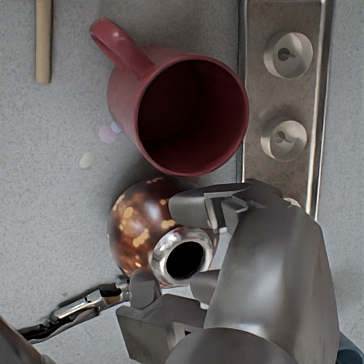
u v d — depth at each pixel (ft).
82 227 1.364
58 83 1.212
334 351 0.710
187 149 1.216
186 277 1.195
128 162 1.343
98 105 1.263
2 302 1.362
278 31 1.342
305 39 1.332
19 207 1.287
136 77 1.006
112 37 0.971
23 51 1.161
